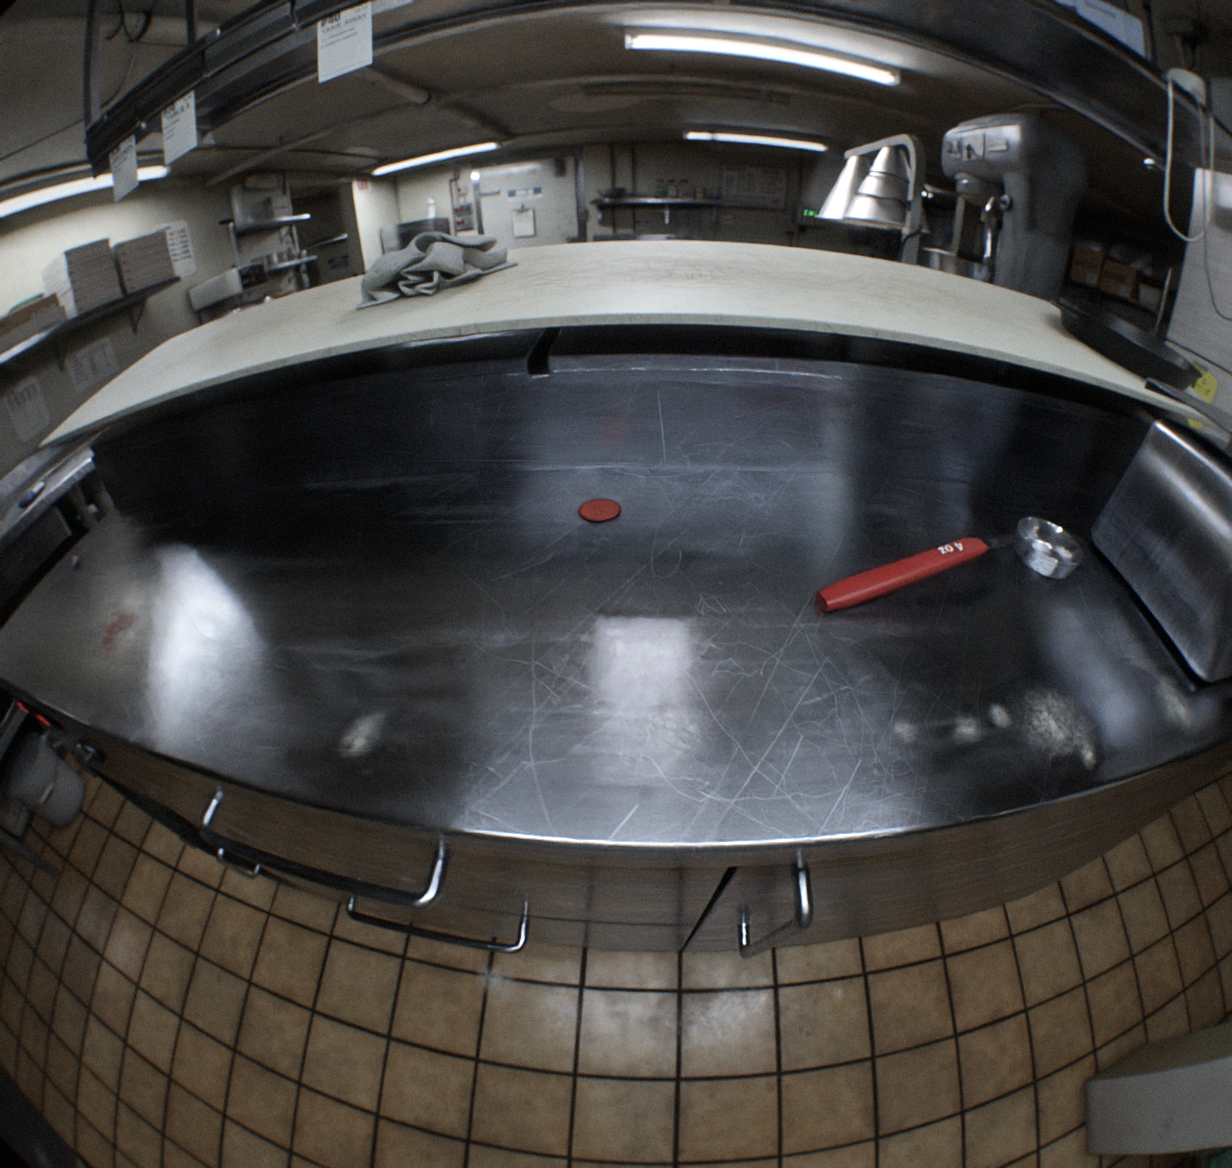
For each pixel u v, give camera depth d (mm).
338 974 725
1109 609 348
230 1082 427
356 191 3026
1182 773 273
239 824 382
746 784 258
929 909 526
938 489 515
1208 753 218
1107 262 2148
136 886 734
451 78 1420
